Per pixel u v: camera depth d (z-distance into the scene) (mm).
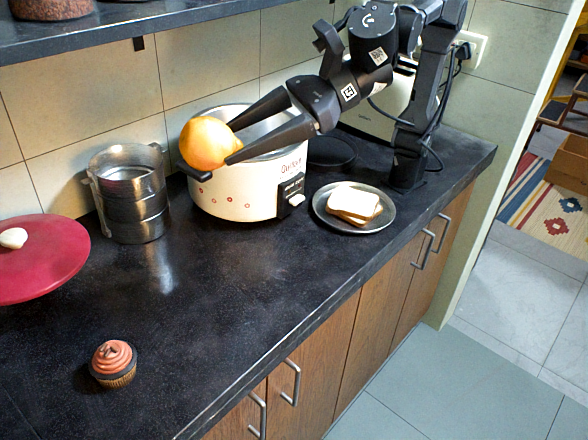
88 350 700
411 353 1738
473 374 1683
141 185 817
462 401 1594
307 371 980
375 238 951
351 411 1540
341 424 1502
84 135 877
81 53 802
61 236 740
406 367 1688
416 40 649
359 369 1343
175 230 931
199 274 839
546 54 1144
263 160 851
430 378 1658
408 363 1703
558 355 1773
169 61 949
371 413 1539
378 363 1513
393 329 1454
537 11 1115
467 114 1347
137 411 629
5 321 732
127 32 601
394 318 1394
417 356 1729
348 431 1485
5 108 748
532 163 2936
